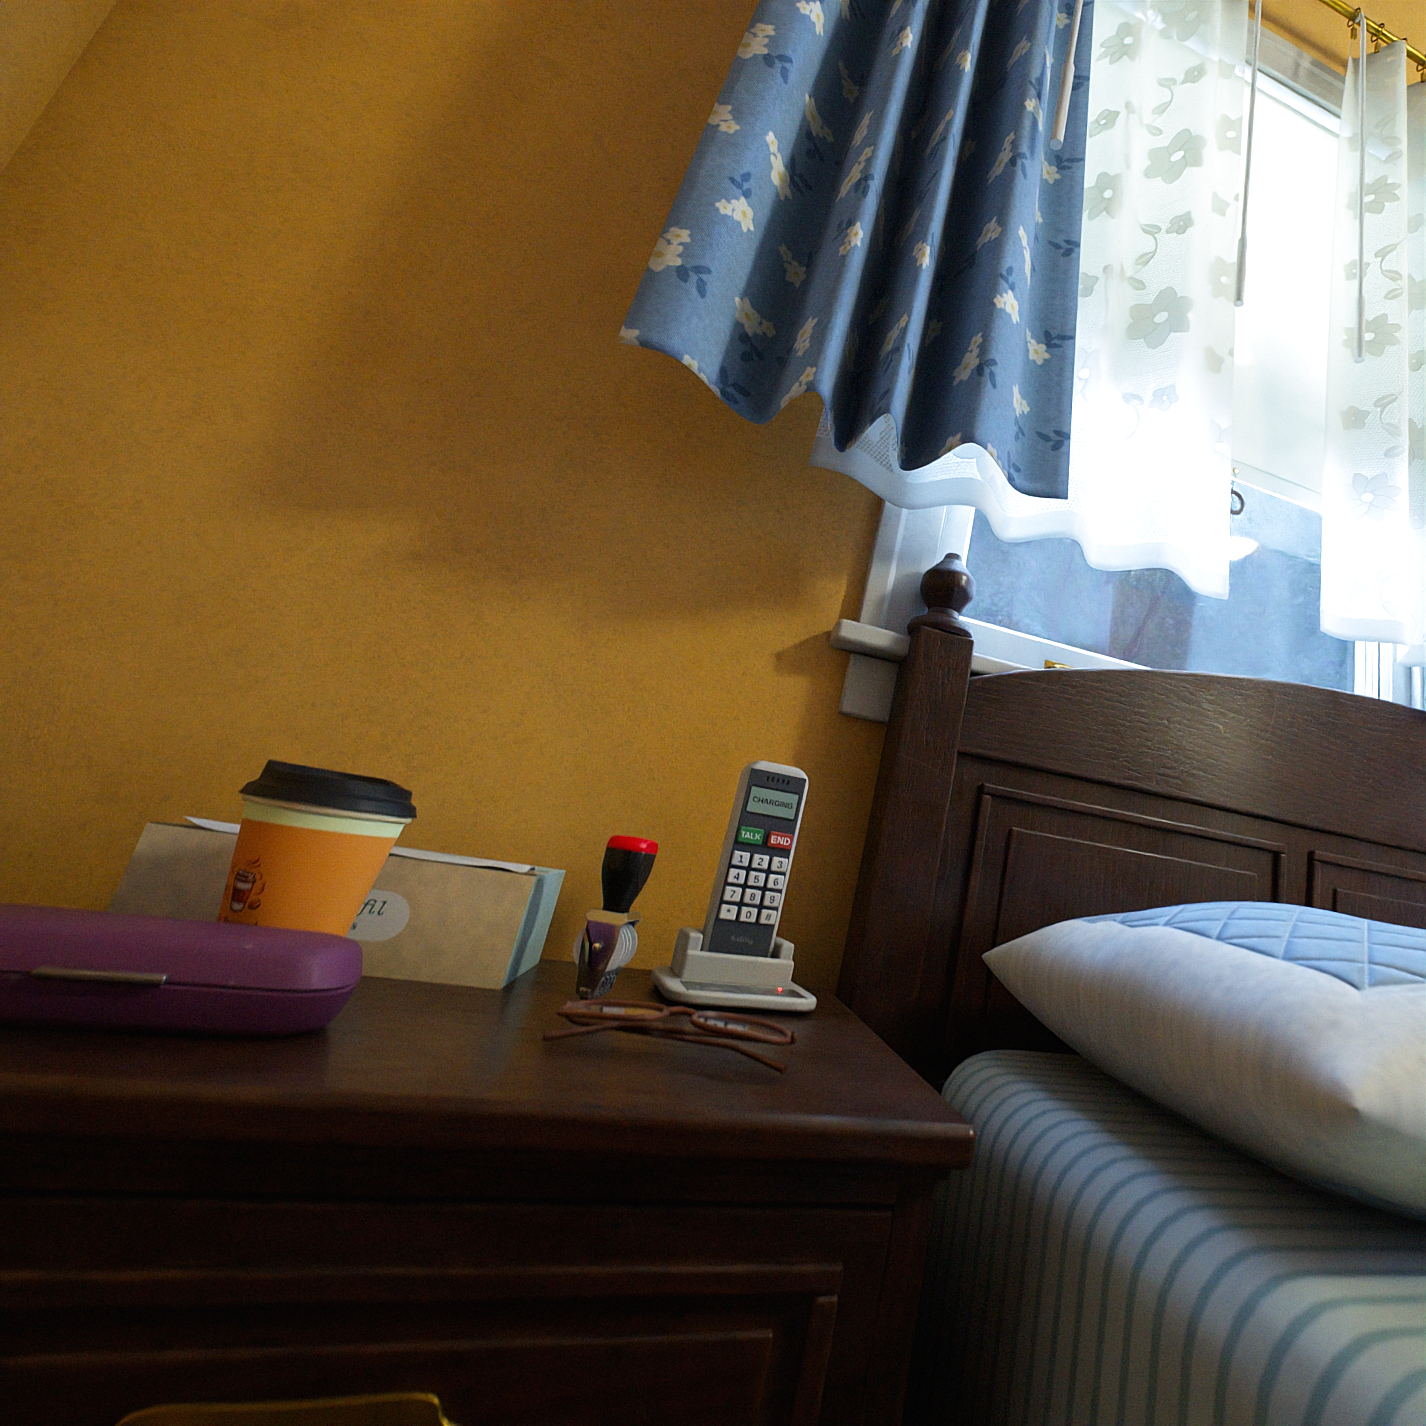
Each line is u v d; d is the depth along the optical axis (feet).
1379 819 3.248
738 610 2.661
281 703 2.150
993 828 2.653
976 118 2.984
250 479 2.236
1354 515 3.555
